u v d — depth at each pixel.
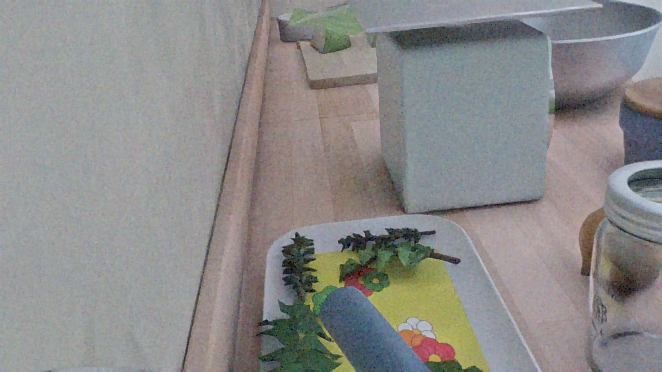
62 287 0.206
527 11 0.515
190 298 0.396
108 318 0.245
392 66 0.580
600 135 0.752
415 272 0.516
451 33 0.585
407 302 0.480
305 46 1.240
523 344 0.402
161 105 0.373
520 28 0.579
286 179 0.714
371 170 0.716
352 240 0.550
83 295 0.223
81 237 0.226
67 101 0.227
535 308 0.465
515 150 0.584
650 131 0.593
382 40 0.631
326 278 0.519
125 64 0.306
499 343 0.423
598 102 0.856
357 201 0.648
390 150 0.660
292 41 1.367
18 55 0.191
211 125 0.557
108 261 0.252
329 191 0.676
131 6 0.329
